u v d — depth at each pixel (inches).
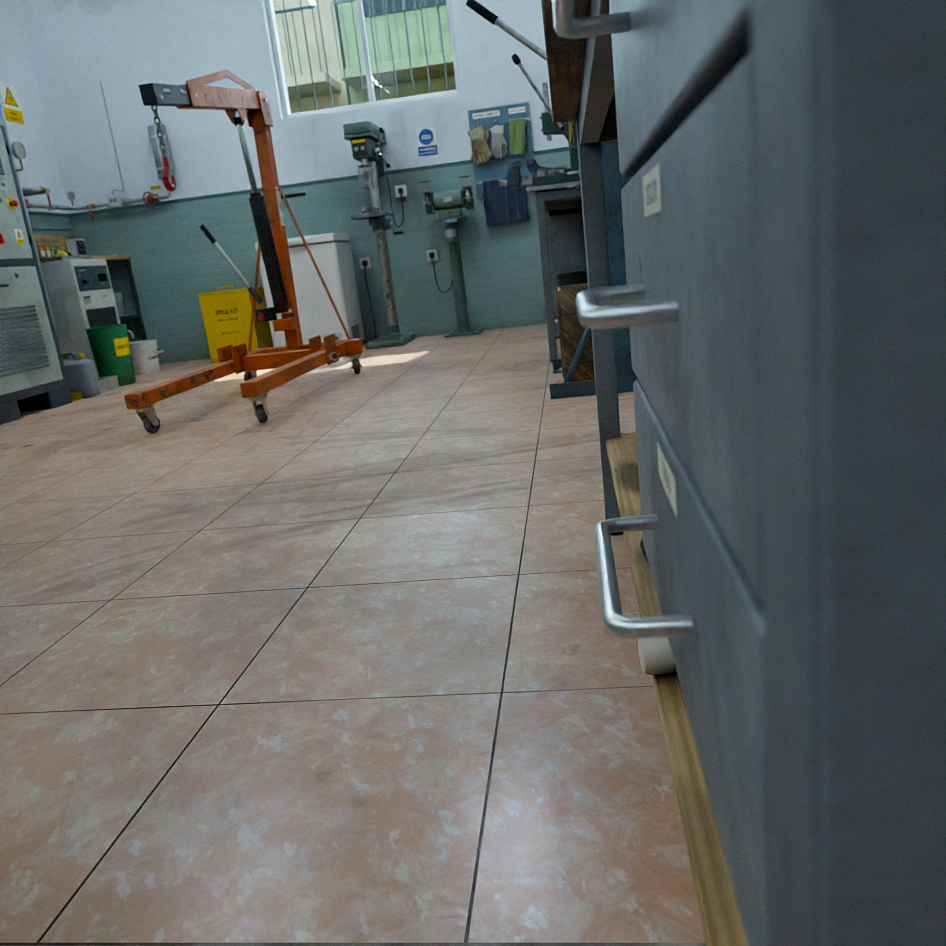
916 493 4.78
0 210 168.66
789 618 5.76
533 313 247.11
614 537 61.74
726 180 7.49
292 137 240.73
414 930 27.44
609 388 58.96
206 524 77.72
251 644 50.68
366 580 58.96
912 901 5.55
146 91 120.94
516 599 52.73
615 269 115.42
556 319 165.69
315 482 88.77
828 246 4.50
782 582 5.89
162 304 259.23
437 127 235.51
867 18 4.14
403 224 244.11
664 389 14.26
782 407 5.48
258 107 161.92
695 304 9.94
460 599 53.75
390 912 28.32
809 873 5.78
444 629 49.63
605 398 59.19
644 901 27.52
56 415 168.61
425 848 31.23
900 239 4.41
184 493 90.69
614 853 29.84
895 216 4.38
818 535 5.00
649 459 18.68
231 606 57.08
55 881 31.79
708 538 10.43
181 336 261.47
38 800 37.16
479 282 246.35
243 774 37.31
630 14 14.91
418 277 247.95
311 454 103.04
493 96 231.56
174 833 33.79
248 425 129.68
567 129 149.02
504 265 244.15
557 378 140.46
